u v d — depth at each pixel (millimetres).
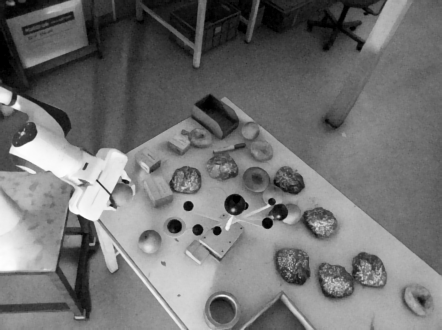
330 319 1086
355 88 2383
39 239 1226
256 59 3042
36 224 1256
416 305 1116
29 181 1351
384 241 1270
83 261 1649
